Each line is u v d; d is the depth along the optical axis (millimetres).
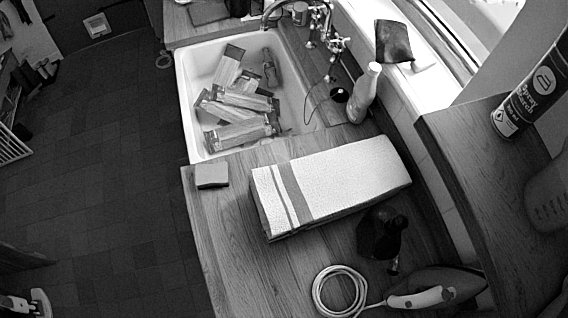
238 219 714
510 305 235
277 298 631
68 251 1395
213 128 1099
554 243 270
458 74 699
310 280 656
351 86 945
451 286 461
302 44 1025
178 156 1766
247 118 1072
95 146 1748
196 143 876
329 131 855
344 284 656
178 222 1573
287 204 636
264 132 1057
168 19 1063
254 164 788
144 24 2301
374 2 855
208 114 1128
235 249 678
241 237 693
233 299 621
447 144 327
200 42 1054
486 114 359
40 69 1861
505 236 275
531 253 264
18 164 1606
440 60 748
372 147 721
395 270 658
